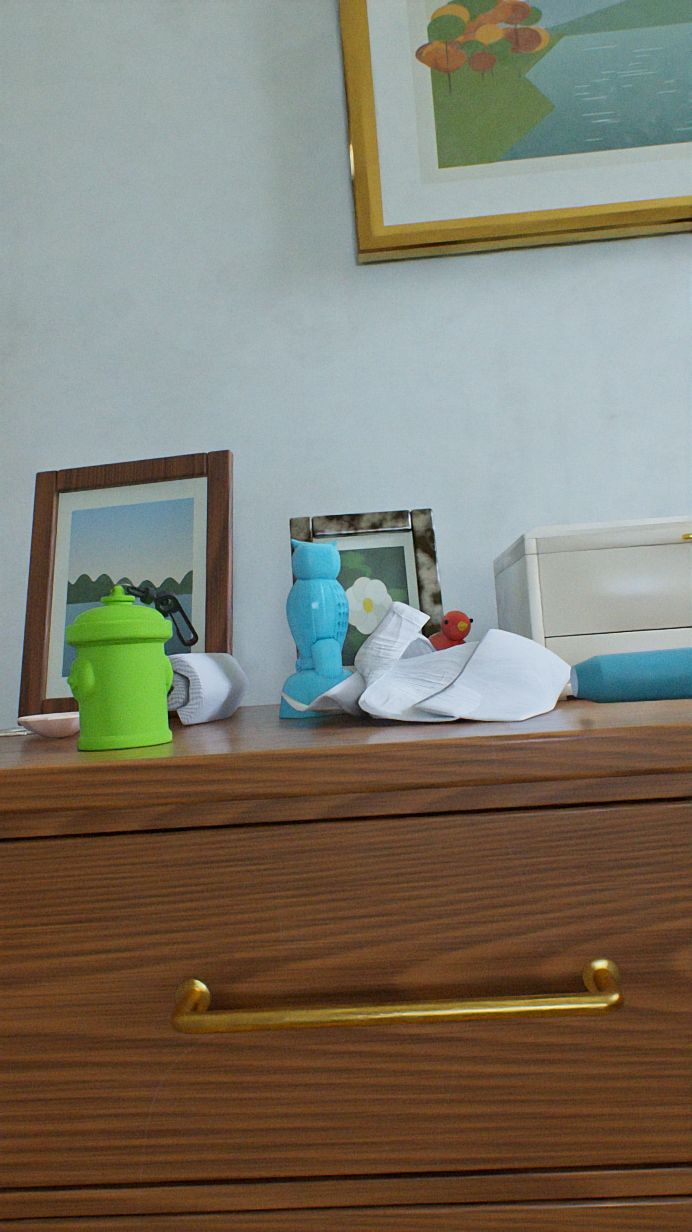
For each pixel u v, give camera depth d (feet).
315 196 2.988
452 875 1.338
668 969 1.308
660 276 2.895
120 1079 1.348
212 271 2.993
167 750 1.452
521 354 2.906
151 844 1.369
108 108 3.057
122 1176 1.337
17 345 3.018
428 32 2.935
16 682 2.936
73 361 3.002
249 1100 1.333
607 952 1.316
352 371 2.938
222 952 1.351
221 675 2.124
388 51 2.941
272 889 1.353
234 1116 1.333
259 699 2.881
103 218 3.030
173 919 1.359
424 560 2.588
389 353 2.934
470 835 1.340
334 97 3.008
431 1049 1.322
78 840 1.378
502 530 2.870
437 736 1.361
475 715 1.593
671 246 2.900
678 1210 1.284
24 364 3.012
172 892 1.362
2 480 2.988
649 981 1.309
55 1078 1.354
